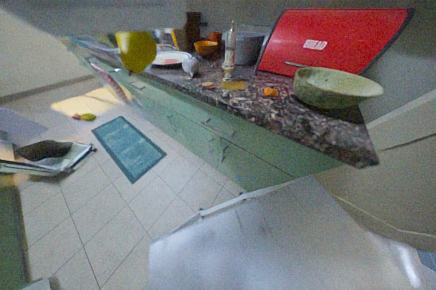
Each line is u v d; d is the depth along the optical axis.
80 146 1.088
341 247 0.175
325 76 0.278
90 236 0.717
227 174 0.809
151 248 0.172
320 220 0.198
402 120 0.337
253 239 0.180
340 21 0.283
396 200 0.527
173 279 0.152
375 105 0.458
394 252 0.682
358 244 0.178
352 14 0.280
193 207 0.831
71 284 0.590
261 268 0.160
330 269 0.160
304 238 0.182
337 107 0.218
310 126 0.217
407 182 0.449
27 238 0.708
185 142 0.905
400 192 0.492
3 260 0.599
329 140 0.194
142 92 0.661
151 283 0.150
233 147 0.445
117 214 0.797
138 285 0.591
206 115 0.397
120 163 1.061
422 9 0.290
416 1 0.284
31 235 0.717
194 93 0.321
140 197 0.872
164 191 0.903
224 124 0.367
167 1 0.121
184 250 0.171
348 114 0.245
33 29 1.671
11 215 0.764
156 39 0.181
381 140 0.399
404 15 0.243
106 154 1.131
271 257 0.167
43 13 0.104
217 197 0.878
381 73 0.395
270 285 0.150
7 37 1.555
